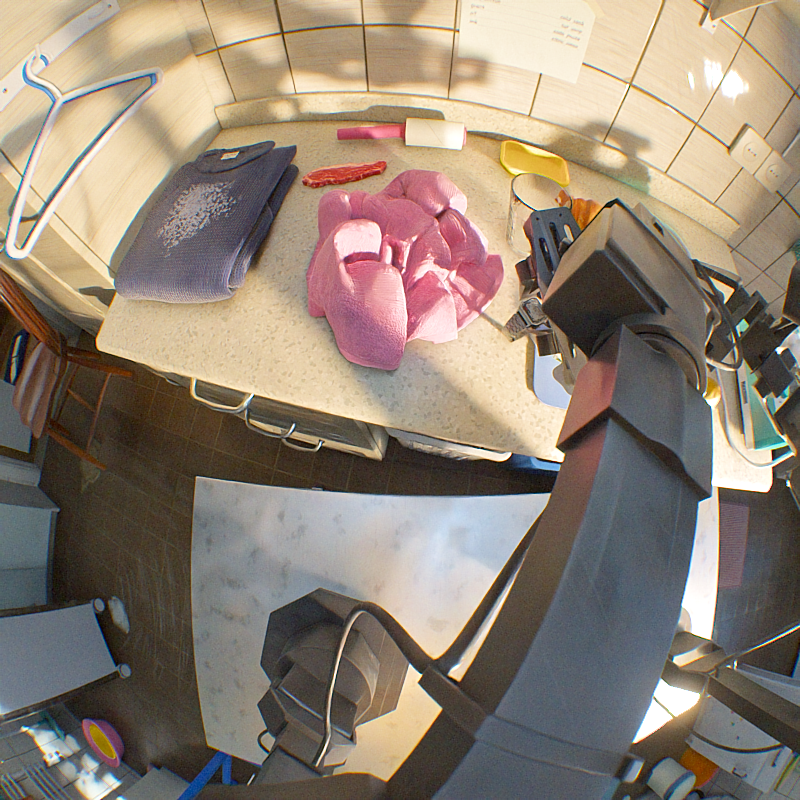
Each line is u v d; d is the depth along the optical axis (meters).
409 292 0.359
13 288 0.571
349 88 0.463
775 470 1.024
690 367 0.074
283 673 0.275
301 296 0.392
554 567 0.054
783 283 0.434
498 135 0.487
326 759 0.168
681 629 0.266
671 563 0.052
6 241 0.165
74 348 1.125
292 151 0.436
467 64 0.383
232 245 0.356
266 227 0.399
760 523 1.009
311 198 0.447
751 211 0.359
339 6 0.307
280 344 0.373
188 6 0.255
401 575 0.385
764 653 0.712
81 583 0.977
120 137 0.307
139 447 1.207
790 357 0.149
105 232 0.355
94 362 1.072
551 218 0.241
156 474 1.172
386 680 0.332
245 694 0.323
